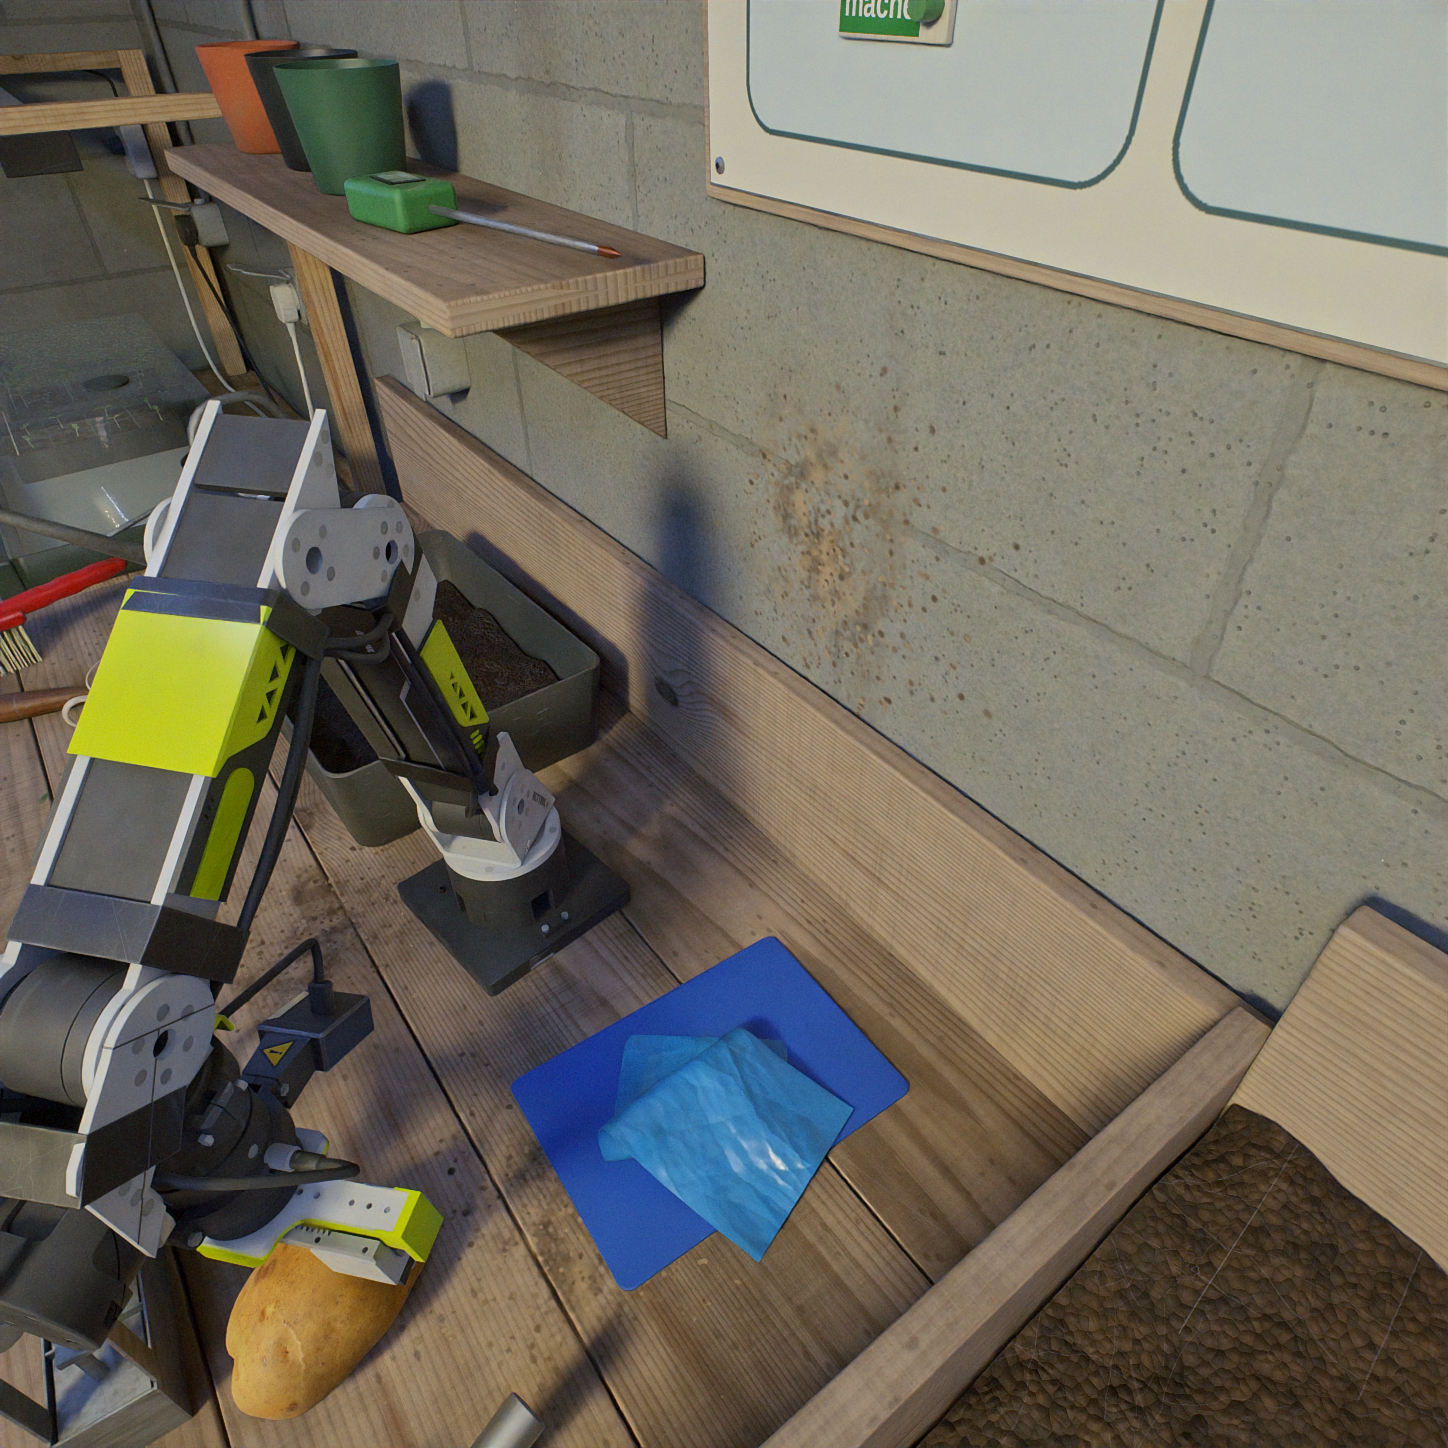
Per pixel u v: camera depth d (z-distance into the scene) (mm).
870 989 731
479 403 1081
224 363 1972
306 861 840
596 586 946
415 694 543
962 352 504
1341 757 422
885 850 704
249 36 1188
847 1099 658
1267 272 355
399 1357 542
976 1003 685
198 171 932
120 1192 359
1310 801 442
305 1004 524
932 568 586
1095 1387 418
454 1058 688
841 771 711
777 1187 607
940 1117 650
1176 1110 441
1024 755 584
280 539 401
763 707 769
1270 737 446
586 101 690
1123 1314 436
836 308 567
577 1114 652
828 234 549
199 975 382
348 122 769
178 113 1094
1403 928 398
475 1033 704
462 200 791
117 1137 352
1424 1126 403
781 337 617
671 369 735
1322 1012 423
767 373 643
